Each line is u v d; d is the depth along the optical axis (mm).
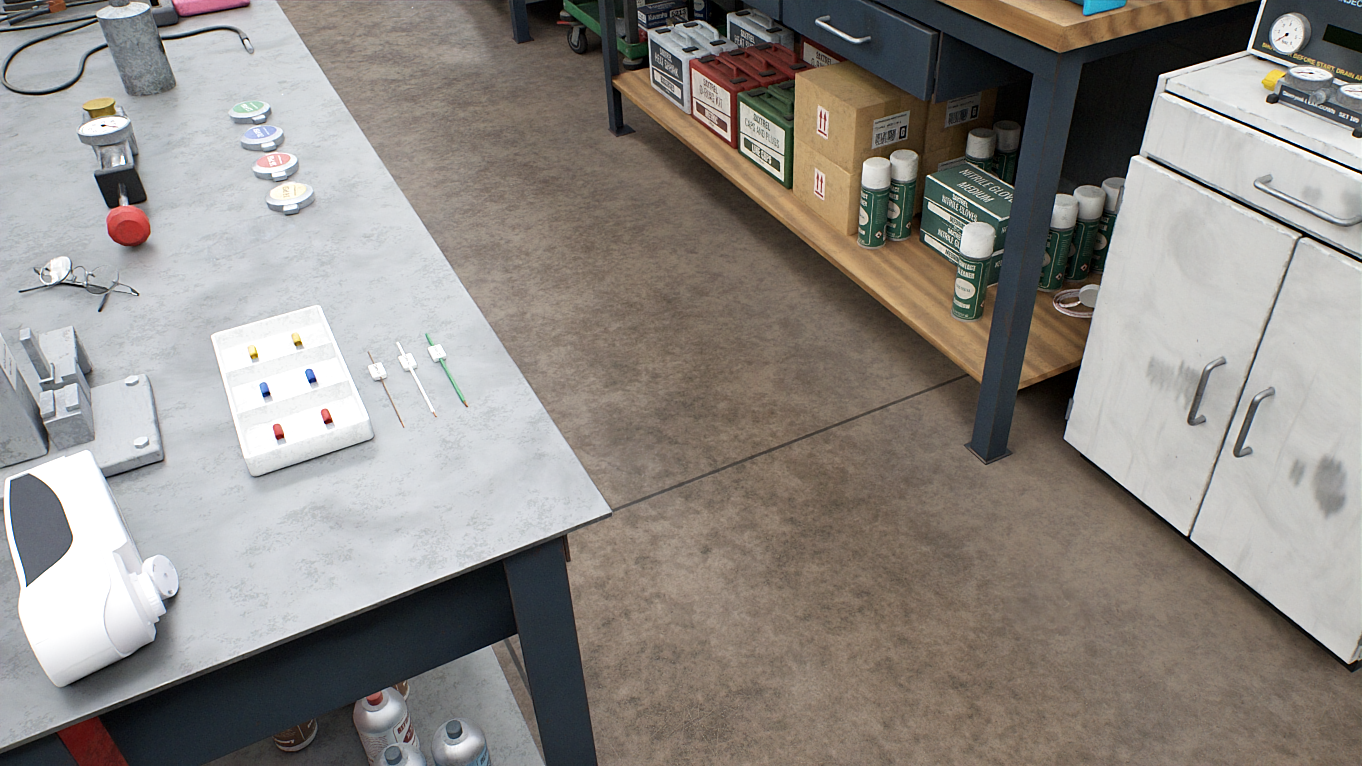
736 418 2262
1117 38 1680
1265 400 1622
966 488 2067
